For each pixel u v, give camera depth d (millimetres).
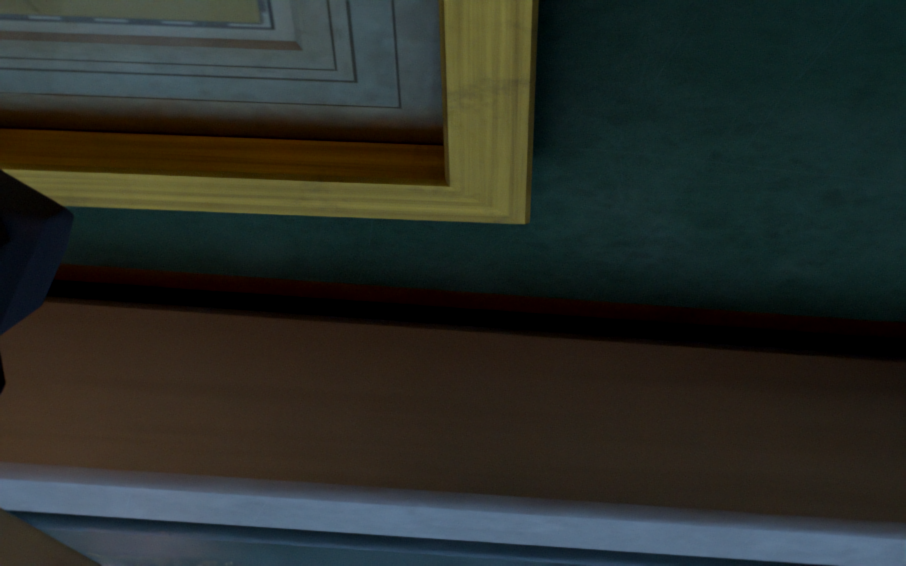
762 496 672
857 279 651
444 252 648
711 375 688
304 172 568
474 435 675
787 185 600
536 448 674
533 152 591
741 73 549
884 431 683
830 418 684
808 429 682
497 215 581
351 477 667
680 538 682
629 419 680
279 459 668
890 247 631
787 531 672
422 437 674
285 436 671
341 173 568
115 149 572
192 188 576
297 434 672
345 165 569
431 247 646
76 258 665
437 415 677
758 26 529
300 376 680
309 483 666
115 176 572
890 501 674
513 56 508
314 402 677
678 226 626
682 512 670
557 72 553
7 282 102
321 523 687
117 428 670
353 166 569
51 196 584
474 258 651
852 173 592
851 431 683
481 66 513
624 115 571
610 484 671
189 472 665
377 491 667
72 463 664
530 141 545
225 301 786
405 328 688
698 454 677
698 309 680
